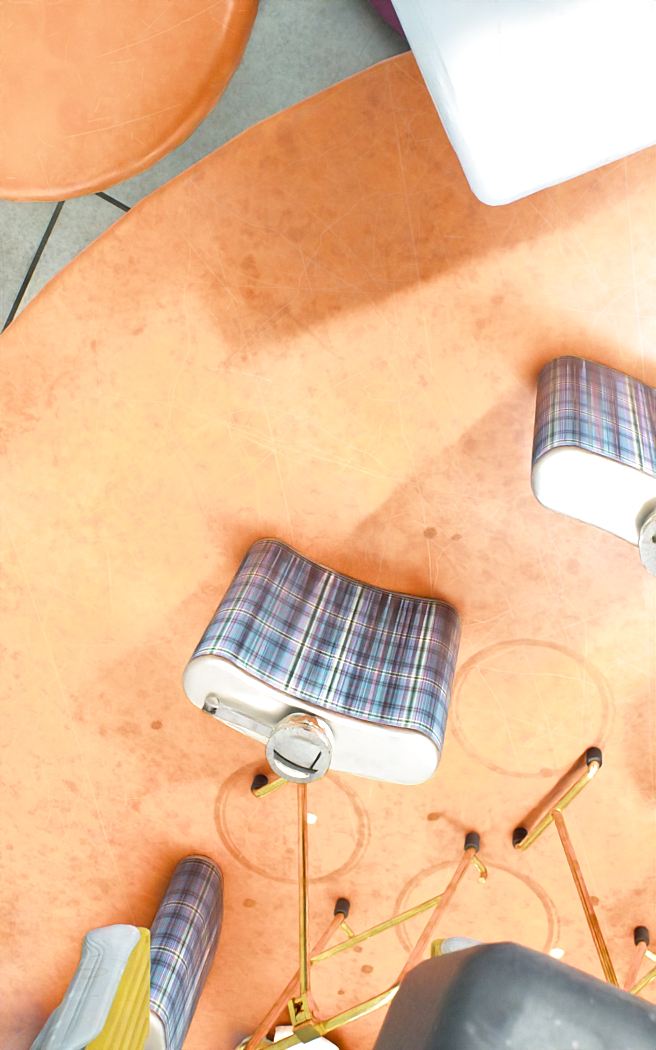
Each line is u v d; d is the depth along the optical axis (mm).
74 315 503
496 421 490
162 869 606
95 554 544
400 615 507
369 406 497
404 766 439
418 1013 77
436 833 570
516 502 502
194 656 441
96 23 752
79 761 589
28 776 597
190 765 579
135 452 522
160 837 598
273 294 486
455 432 495
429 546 516
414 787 563
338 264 477
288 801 577
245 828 587
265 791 559
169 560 539
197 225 480
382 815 571
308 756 428
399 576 523
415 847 575
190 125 770
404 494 509
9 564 553
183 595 544
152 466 523
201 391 506
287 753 429
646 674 522
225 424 510
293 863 591
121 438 520
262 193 471
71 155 785
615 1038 69
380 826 574
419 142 454
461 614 525
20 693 579
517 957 71
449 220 463
